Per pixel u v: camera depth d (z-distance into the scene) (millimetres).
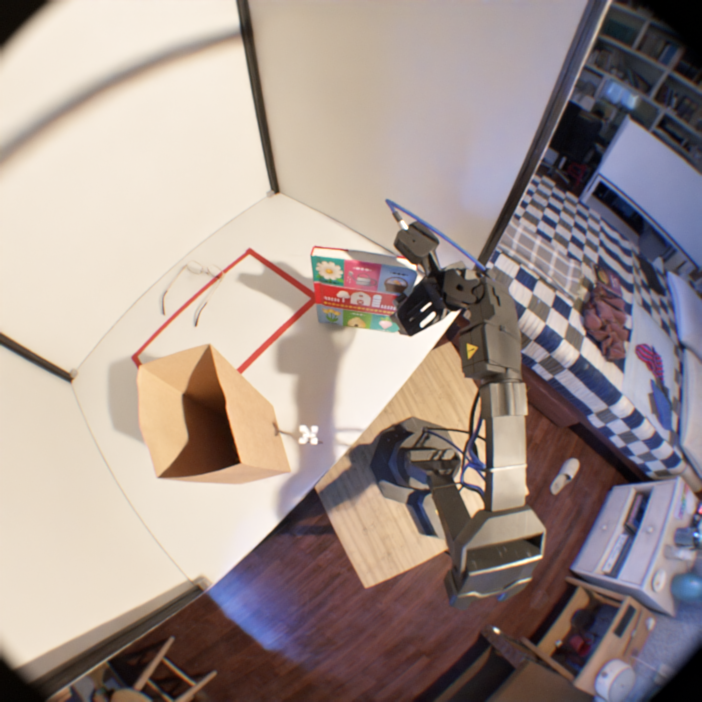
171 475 260
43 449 303
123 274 565
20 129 174
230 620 963
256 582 1075
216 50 338
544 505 1202
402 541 564
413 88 320
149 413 275
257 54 393
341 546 1172
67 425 424
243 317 622
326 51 328
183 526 437
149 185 477
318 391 556
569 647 684
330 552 1159
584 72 1629
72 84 195
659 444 777
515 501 232
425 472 464
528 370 1259
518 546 222
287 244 710
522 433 254
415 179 478
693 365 806
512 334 280
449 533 327
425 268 367
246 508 462
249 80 454
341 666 865
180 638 869
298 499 473
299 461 501
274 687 781
